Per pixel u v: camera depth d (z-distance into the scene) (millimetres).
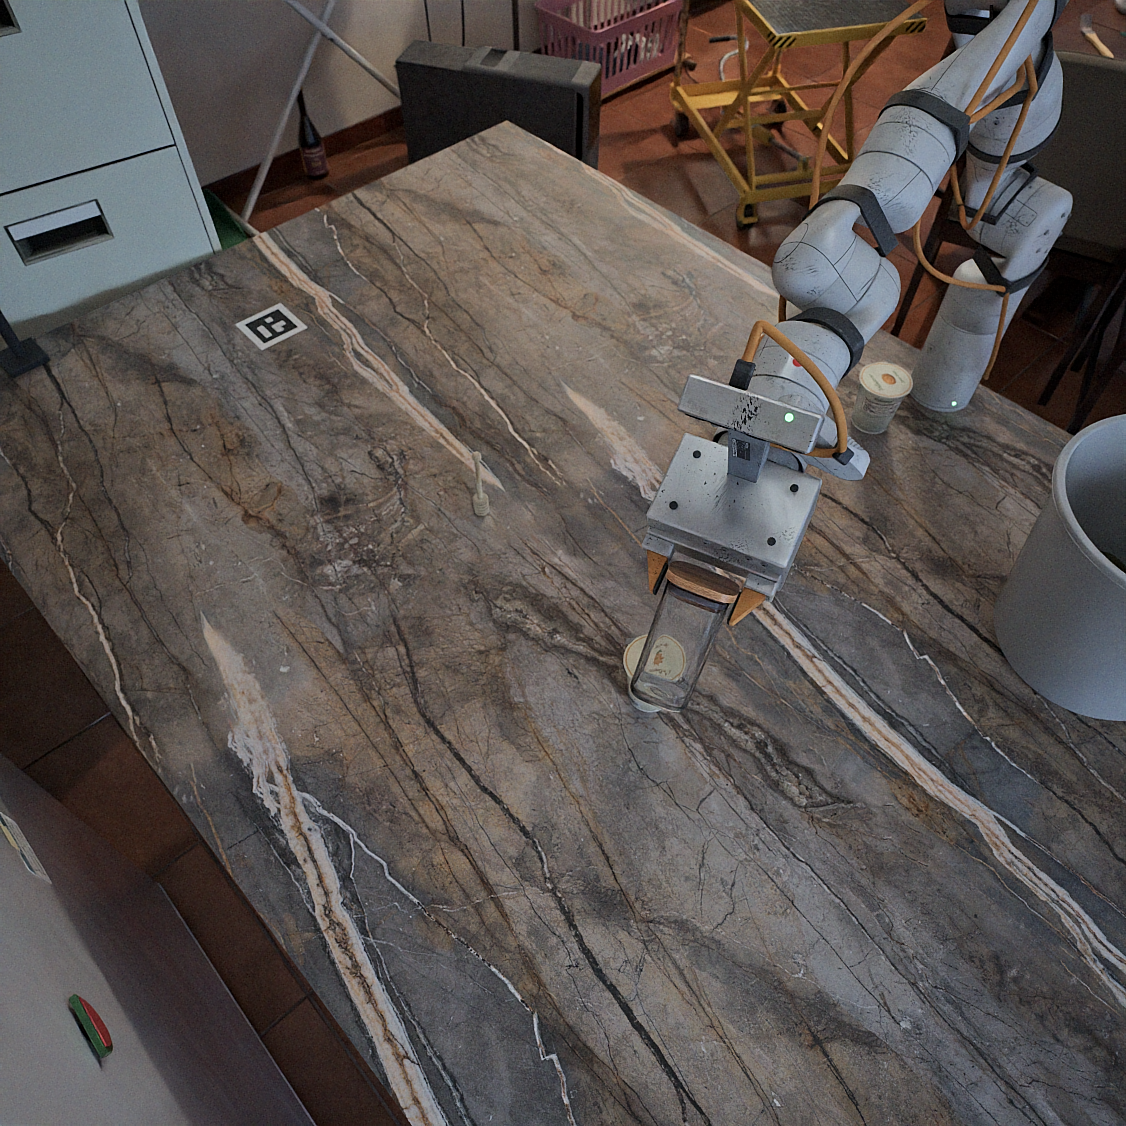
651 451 1244
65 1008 729
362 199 1615
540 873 895
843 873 896
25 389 1312
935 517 1175
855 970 842
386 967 842
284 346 1373
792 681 1027
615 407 1296
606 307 1434
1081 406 2156
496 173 1670
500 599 1093
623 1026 813
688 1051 801
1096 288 2797
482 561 1128
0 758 1138
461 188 1639
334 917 868
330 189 3110
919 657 1047
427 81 2692
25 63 1197
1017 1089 784
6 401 1297
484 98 2679
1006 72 699
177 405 1294
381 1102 1479
